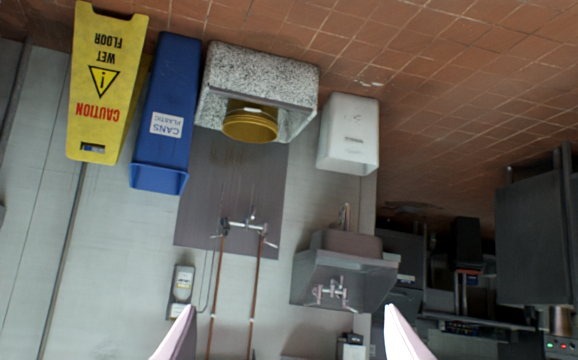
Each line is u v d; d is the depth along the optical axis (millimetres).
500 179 3745
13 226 2345
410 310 5104
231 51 2311
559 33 2005
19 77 2421
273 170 2742
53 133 2490
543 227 2994
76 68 2135
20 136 2447
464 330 5782
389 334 164
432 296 5220
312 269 2318
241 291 2545
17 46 2548
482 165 3501
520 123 2805
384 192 4426
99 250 2415
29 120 2476
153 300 2424
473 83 2435
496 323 5296
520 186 3229
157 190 2533
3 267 2296
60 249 2372
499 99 2564
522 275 3091
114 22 2160
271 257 2621
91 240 2416
